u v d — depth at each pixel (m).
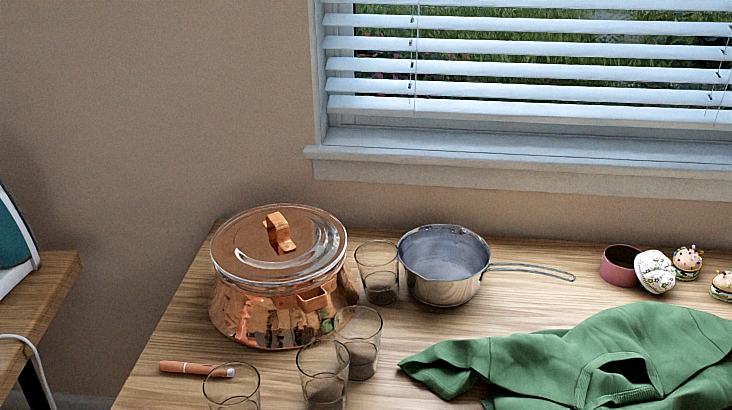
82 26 1.259
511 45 1.219
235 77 1.278
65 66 1.310
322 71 1.295
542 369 0.993
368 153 1.302
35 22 1.266
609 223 1.358
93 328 1.725
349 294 1.164
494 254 1.317
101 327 1.719
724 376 0.985
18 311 1.217
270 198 1.427
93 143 1.404
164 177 1.430
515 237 1.405
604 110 1.270
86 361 1.801
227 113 1.324
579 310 1.176
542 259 1.302
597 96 1.239
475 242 1.231
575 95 1.243
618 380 0.983
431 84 1.287
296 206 1.238
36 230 1.560
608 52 1.190
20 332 1.171
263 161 1.377
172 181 1.433
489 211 1.377
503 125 1.358
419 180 1.341
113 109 1.351
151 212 1.488
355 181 1.361
